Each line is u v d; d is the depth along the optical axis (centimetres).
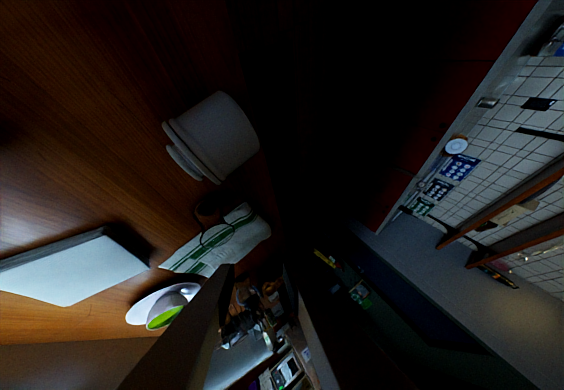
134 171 22.6
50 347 31.0
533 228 131.0
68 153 18.1
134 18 15.4
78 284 25.5
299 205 213.1
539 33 76.8
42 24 13.1
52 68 14.5
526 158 119.9
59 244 21.9
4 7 12.0
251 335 133.6
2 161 15.9
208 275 48.0
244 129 18.7
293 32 90.3
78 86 15.8
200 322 5.2
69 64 14.8
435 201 189.1
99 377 34.9
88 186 20.7
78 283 25.4
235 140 18.7
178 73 19.3
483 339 135.8
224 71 21.7
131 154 21.3
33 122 15.6
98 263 25.4
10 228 19.0
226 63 21.3
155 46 17.1
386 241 203.8
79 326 33.1
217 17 18.4
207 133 17.3
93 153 19.2
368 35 119.0
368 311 323.9
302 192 197.9
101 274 26.8
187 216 32.1
